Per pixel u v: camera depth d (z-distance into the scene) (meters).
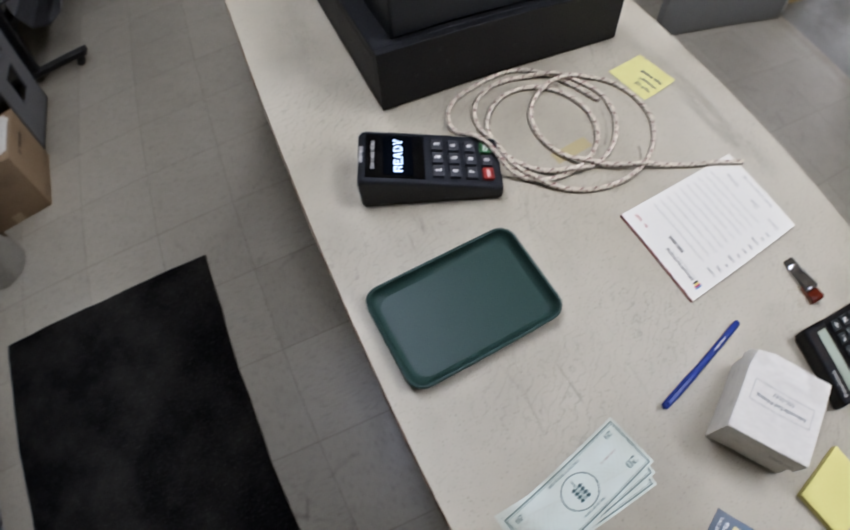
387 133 0.656
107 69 2.214
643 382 0.553
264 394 1.488
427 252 0.630
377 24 0.680
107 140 1.981
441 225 0.648
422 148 0.652
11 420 1.399
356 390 1.500
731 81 2.160
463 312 0.589
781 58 2.270
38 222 1.782
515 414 0.538
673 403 0.541
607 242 0.638
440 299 0.596
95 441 1.385
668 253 0.626
